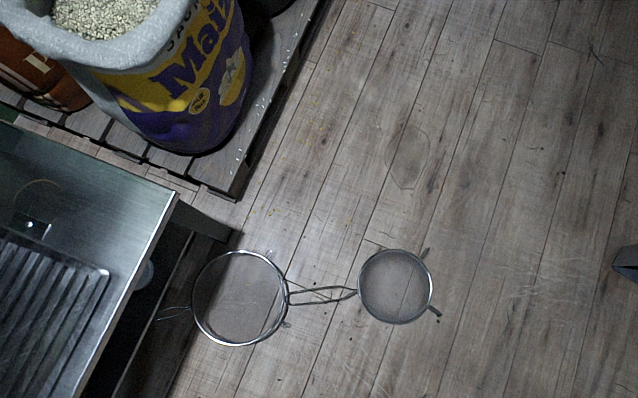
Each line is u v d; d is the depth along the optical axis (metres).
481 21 1.073
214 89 0.673
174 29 0.491
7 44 0.644
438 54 1.049
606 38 1.066
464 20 1.073
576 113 1.017
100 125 0.859
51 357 0.456
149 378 0.862
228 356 0.874
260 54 0.902
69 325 0.464
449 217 0.951
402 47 1.052
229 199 0.935
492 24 1.071
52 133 0.985
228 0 0.625
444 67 1.040
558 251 0.936
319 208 0.951
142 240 0.513
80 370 0.477
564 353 0.885
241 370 0.868
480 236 0.942
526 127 1.006
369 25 1.066
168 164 0.841
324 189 0.962
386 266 0.923
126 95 0.579
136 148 0.848
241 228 0.938
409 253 0.857
